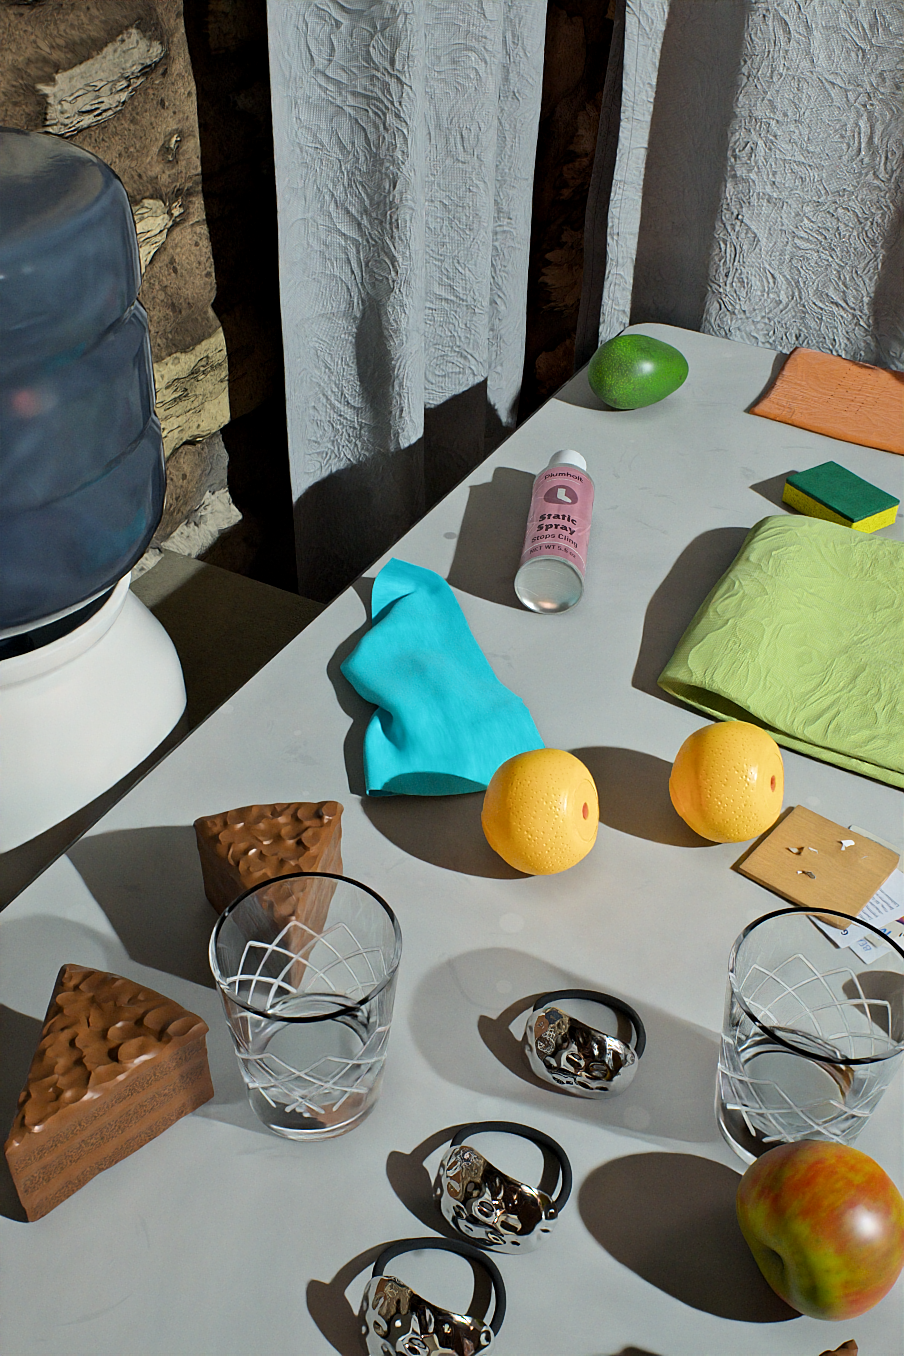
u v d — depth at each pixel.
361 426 1.448
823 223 1.533
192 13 1.198
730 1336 0.594
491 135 1.397
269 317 1.430
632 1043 0.715
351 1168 0.653
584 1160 0.660
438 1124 0.674
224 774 0.870
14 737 0.836
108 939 0.761
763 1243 0.585
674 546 1.098
